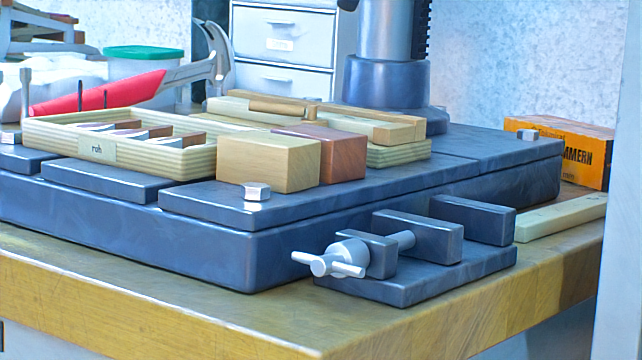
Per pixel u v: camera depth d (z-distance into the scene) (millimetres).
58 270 735
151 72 1296
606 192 1080
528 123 1159
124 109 931
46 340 789
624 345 793
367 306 691
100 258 763
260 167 745
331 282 717
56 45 1542
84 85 1364
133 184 746
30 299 756
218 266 707
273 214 699
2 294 775
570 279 860
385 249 689
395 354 669
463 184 887
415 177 827
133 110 934
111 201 762
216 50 1390
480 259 758
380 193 792
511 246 795
